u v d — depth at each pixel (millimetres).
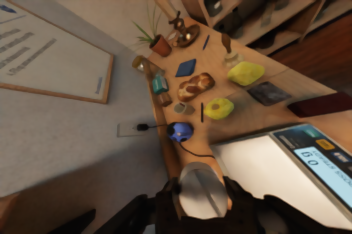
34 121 222
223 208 92
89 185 219
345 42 770
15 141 189
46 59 319
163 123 519
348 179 166
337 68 758
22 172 174
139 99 536
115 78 506
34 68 280
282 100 268
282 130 230
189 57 587
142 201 78
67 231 146
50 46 357
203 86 411
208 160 350
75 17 602
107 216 210
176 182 114
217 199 94
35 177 180
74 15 608
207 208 87
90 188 217
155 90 613
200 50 544
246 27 857
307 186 177
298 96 256
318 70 816
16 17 337
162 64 773
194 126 426
